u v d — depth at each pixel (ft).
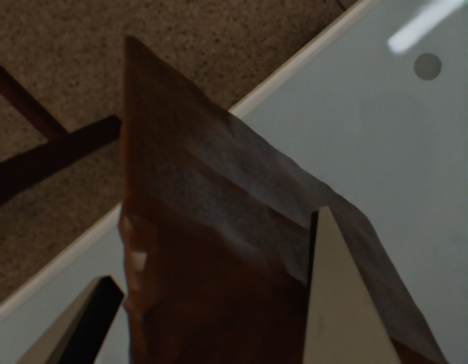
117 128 3.079
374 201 0.765
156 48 3.148
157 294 0.252
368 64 0.736
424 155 0.758
